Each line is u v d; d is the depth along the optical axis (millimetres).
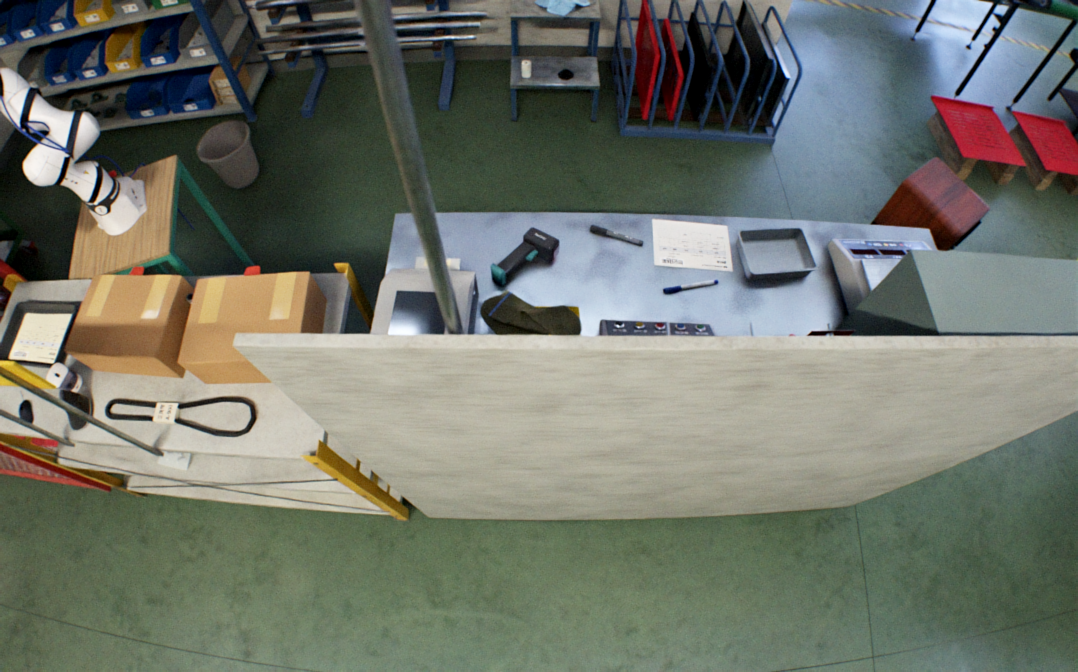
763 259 1435
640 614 1842
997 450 2065
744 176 2745
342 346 644
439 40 2668
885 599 1820
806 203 2671
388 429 942
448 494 1491
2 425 1196
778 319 1356
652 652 1780
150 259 1504
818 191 2710
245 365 1168
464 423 900
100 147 2952
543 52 3118
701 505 1686
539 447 1028
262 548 1937
